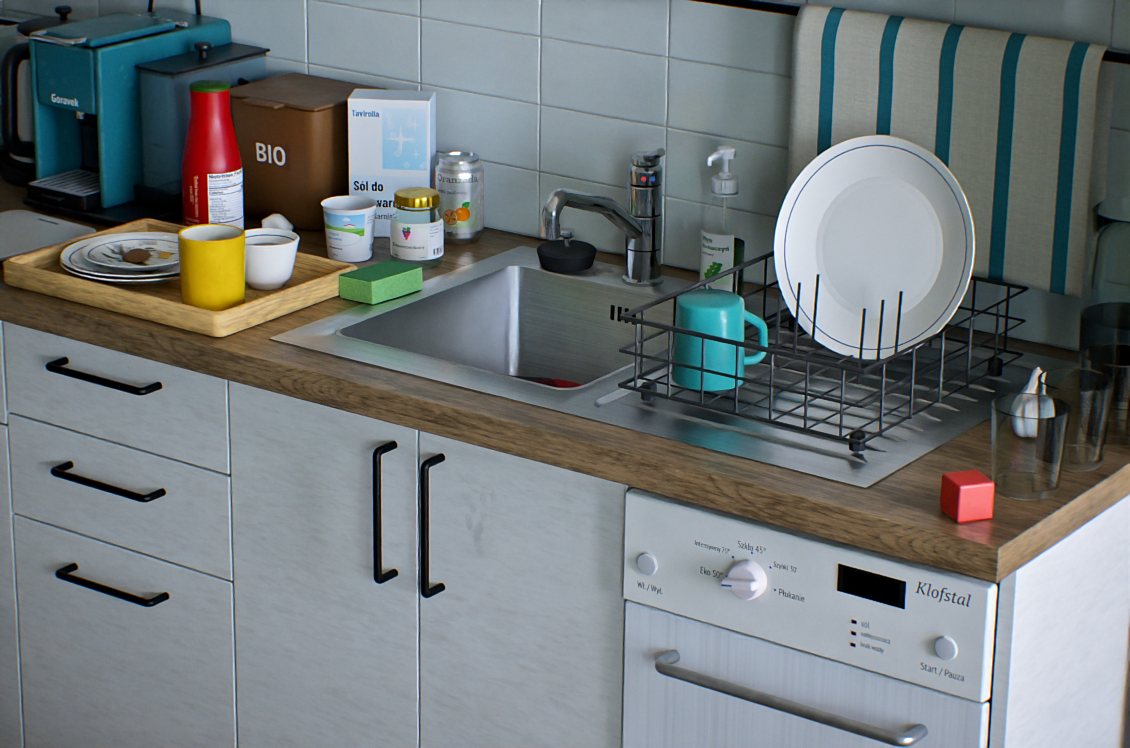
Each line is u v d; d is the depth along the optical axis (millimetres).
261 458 3376
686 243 3634
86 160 3940
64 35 3795
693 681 3005
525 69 3716
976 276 3319
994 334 3402
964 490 2800
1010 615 2811
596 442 3021
